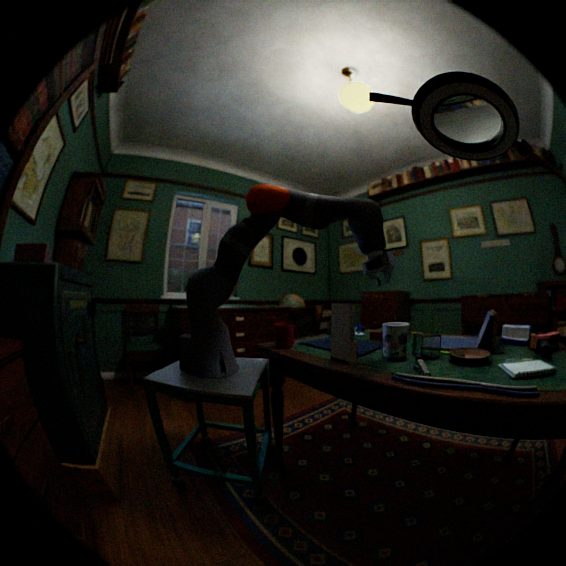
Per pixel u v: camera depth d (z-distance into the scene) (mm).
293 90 1353
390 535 323
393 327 600
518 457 355
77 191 849
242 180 2833
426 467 686
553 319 889
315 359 665
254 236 785
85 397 508
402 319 2343
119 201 1730
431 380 385
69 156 625
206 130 1822
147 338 1989
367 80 1124
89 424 453
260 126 1890
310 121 1822
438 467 649
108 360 1633
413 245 2634
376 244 637
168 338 2158
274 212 713
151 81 849
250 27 563
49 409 266
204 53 748
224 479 582
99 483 296
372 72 1009
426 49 532
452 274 2177
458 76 87
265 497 594
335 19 480
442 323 2274
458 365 444
